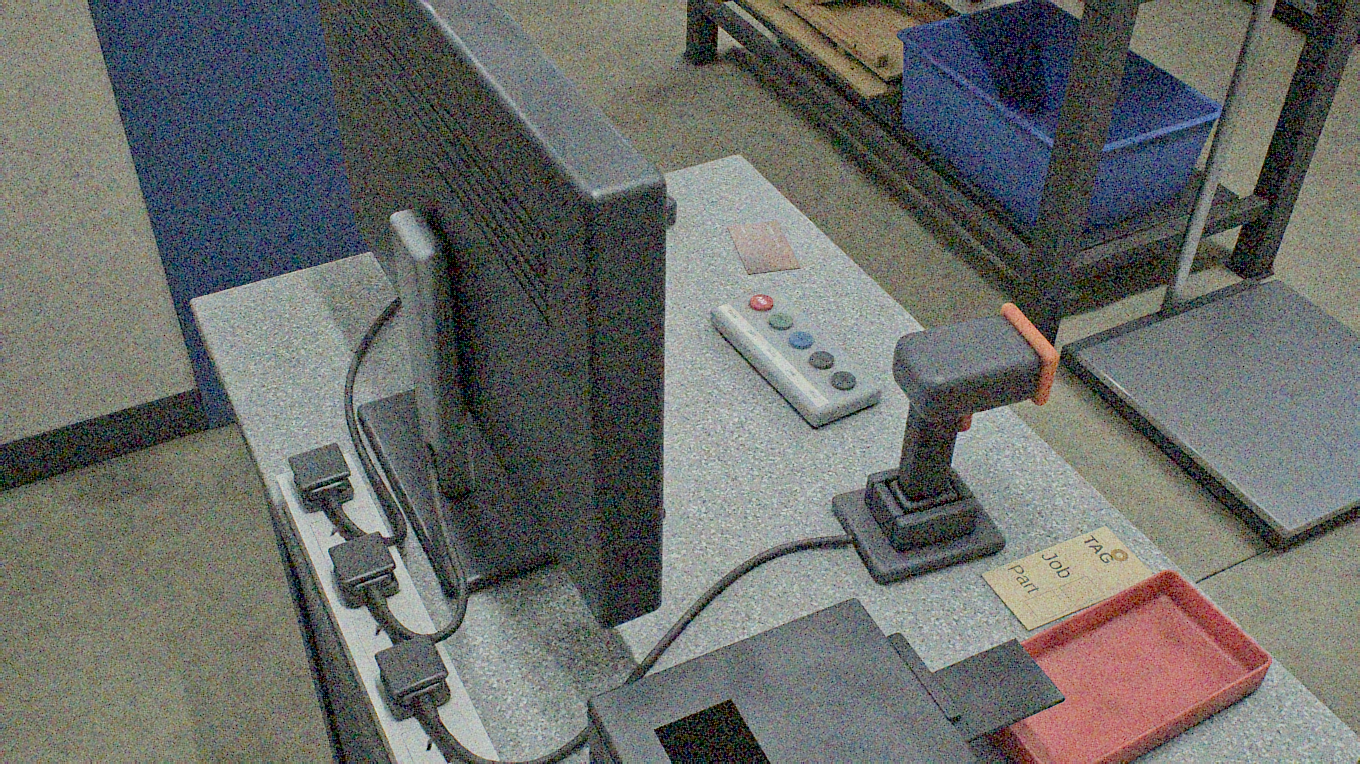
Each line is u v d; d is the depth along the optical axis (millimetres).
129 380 2396
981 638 981
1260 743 917
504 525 1037
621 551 821
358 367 1203
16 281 2188
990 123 2714
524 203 740
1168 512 2409
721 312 1236
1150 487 2456
